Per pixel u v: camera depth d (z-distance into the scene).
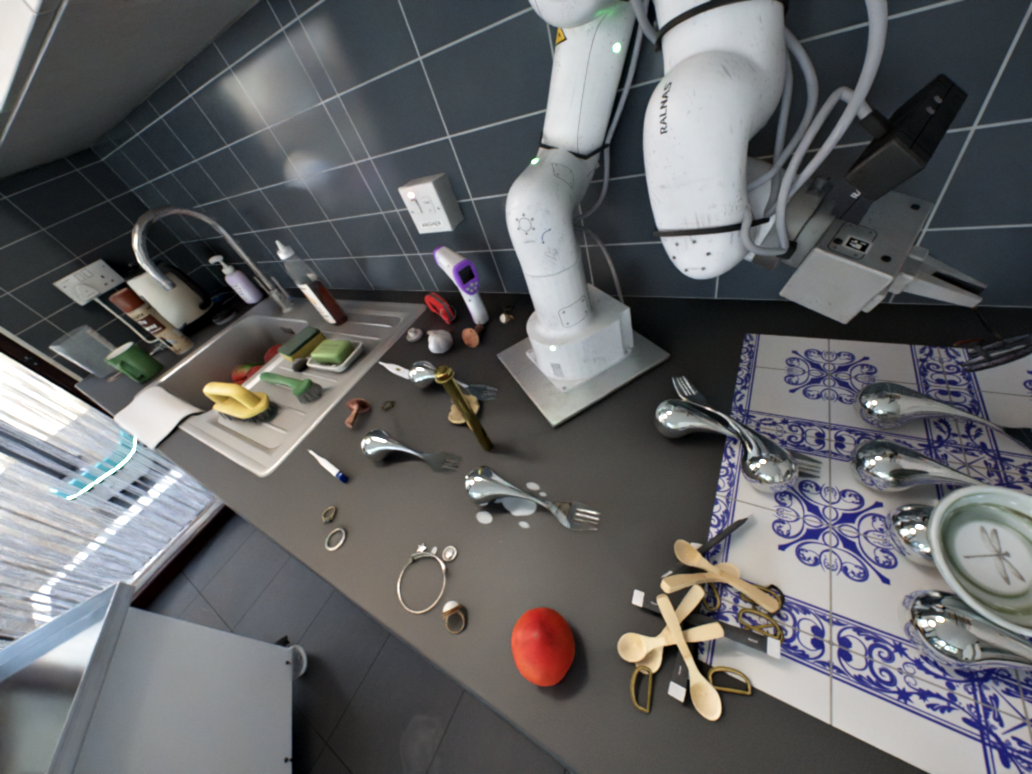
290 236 1.066
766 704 0.276
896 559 0.310
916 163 0.216
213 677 0.957
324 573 0.470
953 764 0.233
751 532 0.357
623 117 0.477
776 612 0.308
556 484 0.457
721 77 0.246
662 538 0.378
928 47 0.330
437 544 0.450
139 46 0.559
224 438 0.757
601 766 0.280
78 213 1.252
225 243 1.300
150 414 0.930
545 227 0.412
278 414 0.770
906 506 0.301
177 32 0.571
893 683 0.264
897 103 0.362
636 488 0.423
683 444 0.443
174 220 1.359
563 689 0.319
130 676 0.797
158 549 1.945
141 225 0.850
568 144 0.449
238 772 0.887
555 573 0.386
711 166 0.270
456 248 0.791
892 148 0.219
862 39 0.344
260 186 0.956
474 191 0.665
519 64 0.488
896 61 0.344
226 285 1.602
